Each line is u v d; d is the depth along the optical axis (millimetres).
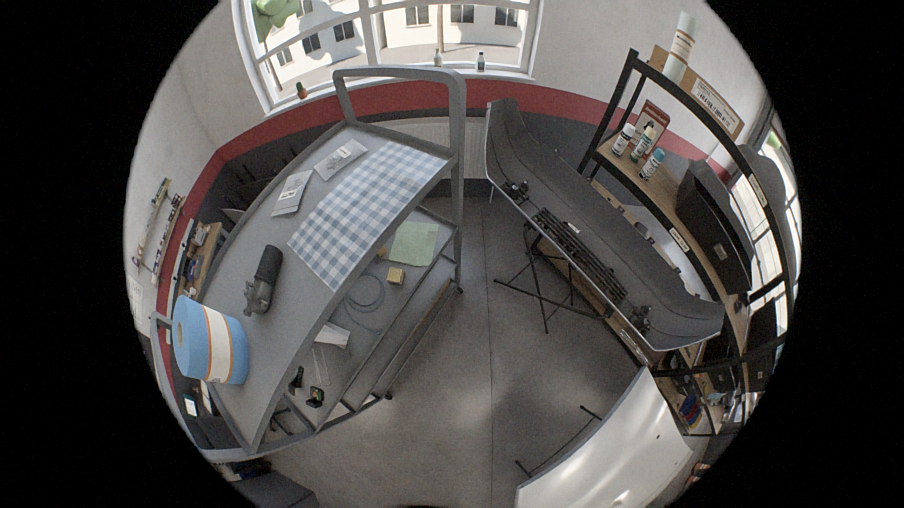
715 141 1013
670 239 2098
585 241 1059
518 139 1188
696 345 790
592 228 1062
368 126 648
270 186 517
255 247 423
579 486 352
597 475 364
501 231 2094
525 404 1310
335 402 517
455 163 570
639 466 287
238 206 1653
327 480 697
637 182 795
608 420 557
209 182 1085
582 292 1634
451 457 1061
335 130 666
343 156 565
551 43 872
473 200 2278
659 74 378
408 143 613
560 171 1106
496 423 1233
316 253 423
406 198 501
